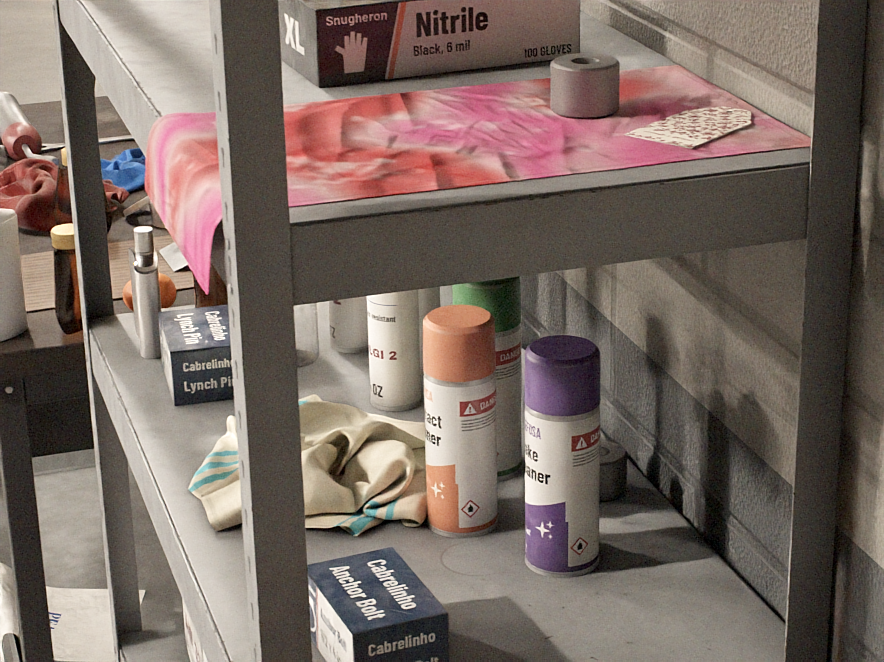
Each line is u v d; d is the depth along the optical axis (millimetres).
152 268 2158
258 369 1328
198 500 1859
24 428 2570
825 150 1403
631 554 1742
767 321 1598
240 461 1381
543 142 1465
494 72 1666
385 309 2000
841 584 1533
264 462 1354
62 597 3247
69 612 3202
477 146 1459
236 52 1245
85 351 2326
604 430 1998
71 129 2227
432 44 1653
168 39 1804
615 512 1818
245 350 1320
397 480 1842
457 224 1338
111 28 1851
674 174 1387
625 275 1886
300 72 1670
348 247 1319
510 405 1862
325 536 1786
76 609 3211
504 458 1878
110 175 3100
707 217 1396
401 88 1623
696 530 1800
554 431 1655
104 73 1841
